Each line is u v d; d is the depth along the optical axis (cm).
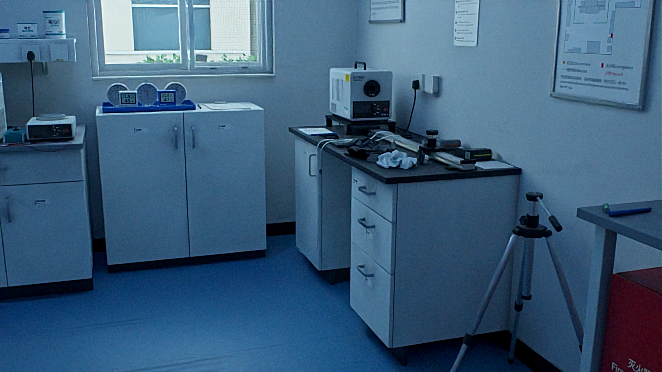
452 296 268.8
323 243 347.7
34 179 318.1
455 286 268.2
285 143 429.0
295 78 421.4
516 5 260.3
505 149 275.0
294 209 441.2
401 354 269.9
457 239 263.4
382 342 289.0
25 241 323.2
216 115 365.8
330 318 313.6
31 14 365.0
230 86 409.3
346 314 318.1
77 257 332.9
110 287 349.6
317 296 339.5
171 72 400.5
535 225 218.5
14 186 315.9
